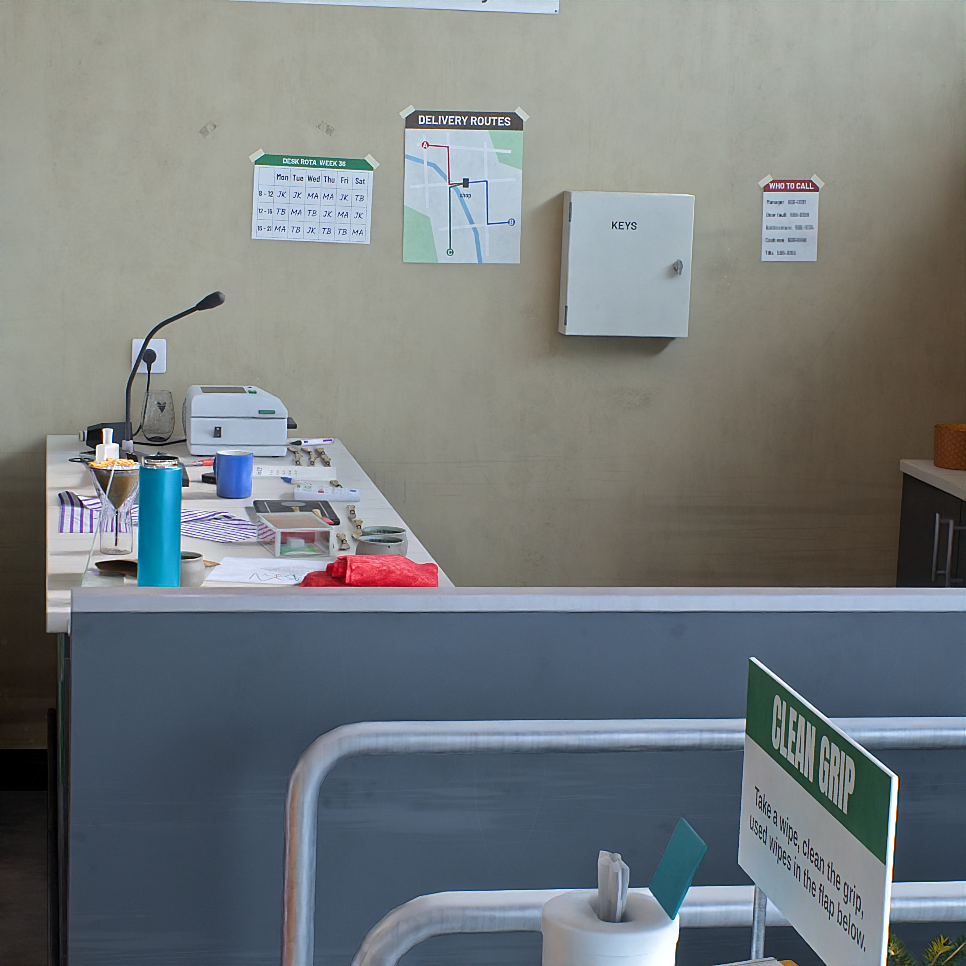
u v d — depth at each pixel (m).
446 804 3.348
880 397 6.514
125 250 6.120
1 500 6.170
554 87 6.234
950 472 6.204
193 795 3.287
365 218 6.206
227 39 6.078
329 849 3.331
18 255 6.079
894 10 6.349
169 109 6.082
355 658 3.293
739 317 6.414
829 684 3.413
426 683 3.316
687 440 6.444
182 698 3.263
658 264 6.264
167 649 3.248
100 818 3.271
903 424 6.537
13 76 6.007
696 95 6.299
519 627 3.325
